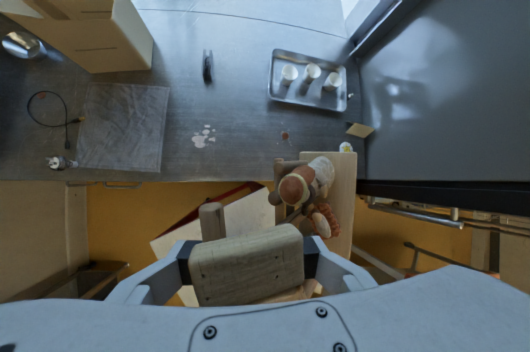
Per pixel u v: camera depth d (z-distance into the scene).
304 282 0.147
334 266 0.074
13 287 0.688
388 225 1.771
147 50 0.438
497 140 0.247
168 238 0.471
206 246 0.069
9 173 0.357
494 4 0.238
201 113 0.493
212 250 0.066
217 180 0.492
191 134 0.483
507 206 0.231
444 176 0.353
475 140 0.285
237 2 0.540
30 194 0.765
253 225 0.530
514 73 0.221
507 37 0.226
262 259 0.069
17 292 0.700
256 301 0.073
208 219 0.074
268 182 1.497
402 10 0.404
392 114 0.507
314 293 1.529
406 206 1.638
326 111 0.587
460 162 0.317
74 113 0.407
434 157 0.378
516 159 0.222
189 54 0.494
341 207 0.162
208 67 0.472
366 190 0.629
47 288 0.778
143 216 1.252
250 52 0.539
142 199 1.259
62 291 0.892
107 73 0.435
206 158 0.489
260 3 0.560
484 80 0.261
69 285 0.942
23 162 0.366
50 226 0.864
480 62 0.264
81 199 1.113
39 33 0.273
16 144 0.364
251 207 0.532
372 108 0.593
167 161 0.464
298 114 0.562
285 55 0.555
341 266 0.071
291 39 0.577
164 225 1.284
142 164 0.447
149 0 0.472
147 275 0.059
